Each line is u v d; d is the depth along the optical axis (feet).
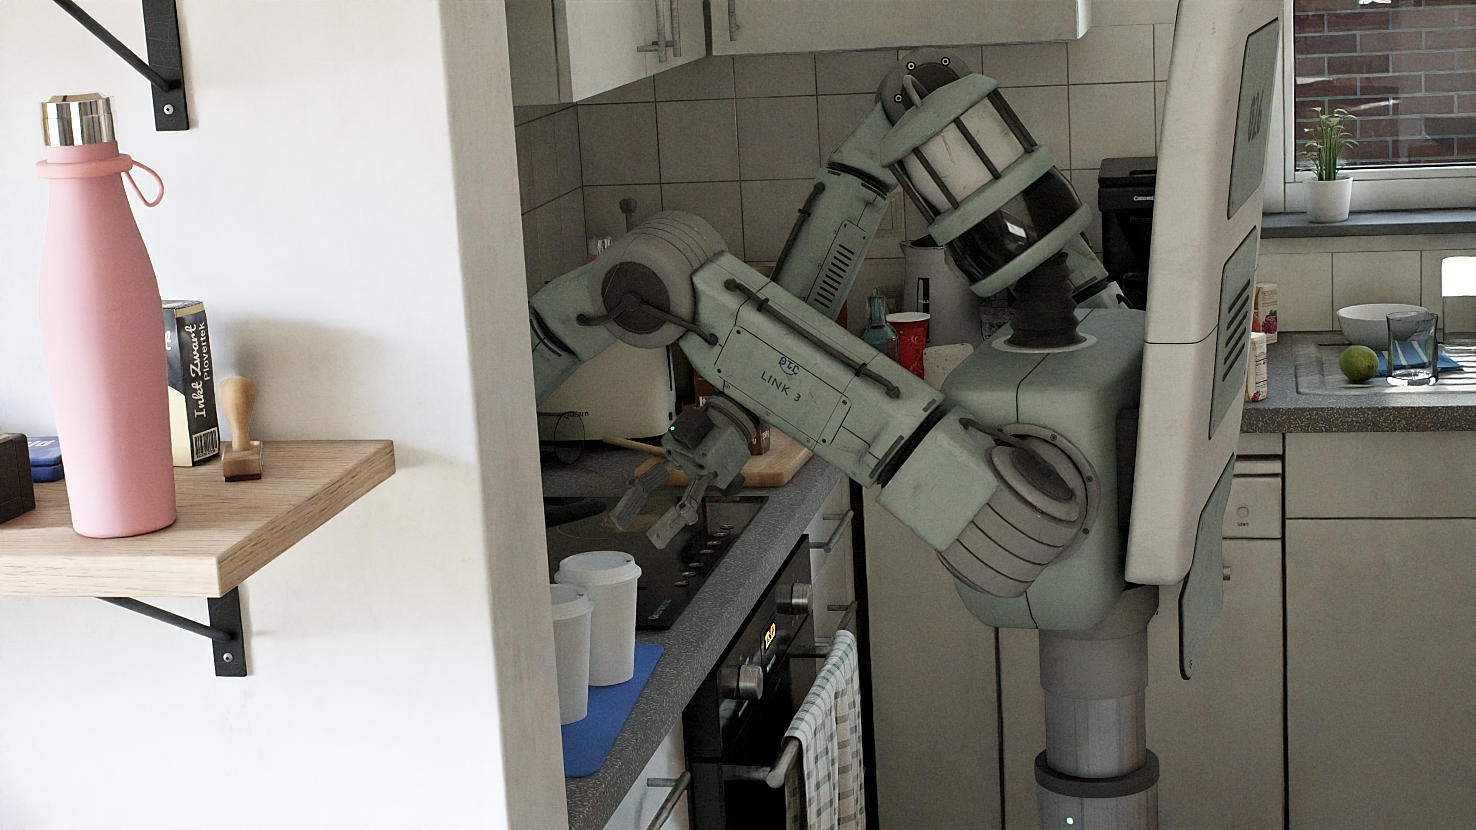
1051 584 7.031
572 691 7.934
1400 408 11.882
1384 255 13.709
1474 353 13.087
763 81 14.227
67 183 4.616
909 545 12.697
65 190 4.618
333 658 5.648
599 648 8.283
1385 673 12.323
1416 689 12.308
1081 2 13.000
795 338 6.668
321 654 5.652
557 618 7.827
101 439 4.679
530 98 10.622
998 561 6.567
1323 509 12.203
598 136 14.509
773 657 9.965
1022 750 12.760
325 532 5.581
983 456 6.611
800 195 14.333
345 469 5.214
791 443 11.536
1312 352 13.265
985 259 7.315
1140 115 13.819
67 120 4.584
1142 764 7.698
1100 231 14.012
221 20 5.357
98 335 4.628
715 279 6.739
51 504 5.053
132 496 4.719
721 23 13.120
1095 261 8.344
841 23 12.985
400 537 5.544
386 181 5.360
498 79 5.638
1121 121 13.848
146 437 4.715
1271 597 12.301
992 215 7.262
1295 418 11.999
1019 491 6.519
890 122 8.326
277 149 5.397
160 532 4.764
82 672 5.795
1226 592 12.344
